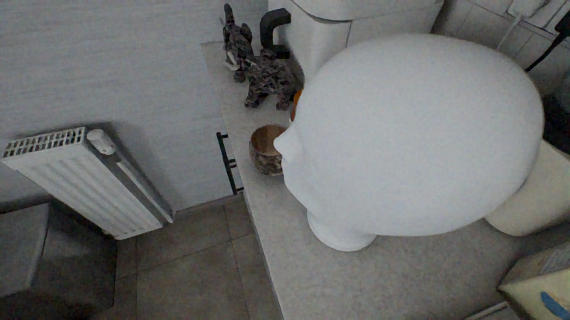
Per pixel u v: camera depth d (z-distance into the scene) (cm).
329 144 18.5
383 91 15.4
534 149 15.4
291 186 30.9
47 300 77.5
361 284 31.3
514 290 29.3
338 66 17.8
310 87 19.9
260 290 110.1
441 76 14.5
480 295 31.1
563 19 40.3
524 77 15.1
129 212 96.9
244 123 48.8
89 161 72.1
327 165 19.7
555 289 25.3
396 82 15.1
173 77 72.6
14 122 66.1
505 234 36.4
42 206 82.6
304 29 44.9
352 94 16.4
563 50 43.5
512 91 14.3
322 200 25.3
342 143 17.5
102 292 98.4
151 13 58.8
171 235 123.8
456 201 16.1
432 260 33.6
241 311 104.7
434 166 15.1
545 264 27.3
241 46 43.5
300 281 31.2
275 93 49.0
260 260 118.2
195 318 102.4
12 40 53.4
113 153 76.1
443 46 15.6
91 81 65.3
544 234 36.7
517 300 29.5
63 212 97.9
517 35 49.1
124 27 59.0
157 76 70.7
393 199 17.6
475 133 14.1
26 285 68.0
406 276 32.1
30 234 76.6
